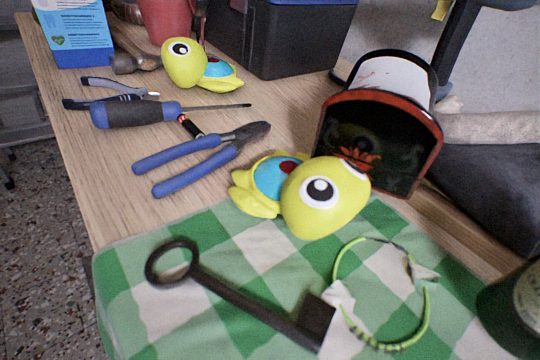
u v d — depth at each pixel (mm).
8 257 1038
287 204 217
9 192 1254
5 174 1234
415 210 295
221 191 275
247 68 489
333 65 565
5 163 1377
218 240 232
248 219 253
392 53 334
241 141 322
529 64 407
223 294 191
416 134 220
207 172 282
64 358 838
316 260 231
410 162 233
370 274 228
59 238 1124
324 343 184
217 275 209
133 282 193
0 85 1109
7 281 976
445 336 199
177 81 391
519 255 242
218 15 514
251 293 203
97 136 310
